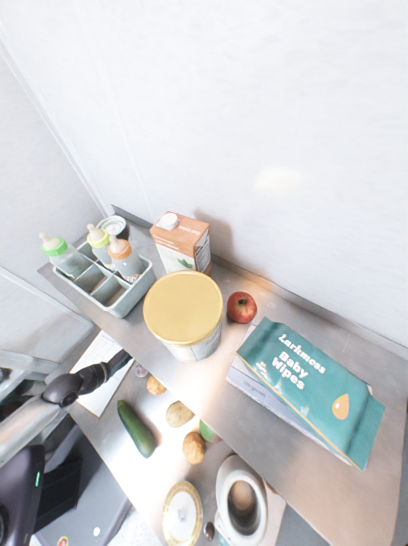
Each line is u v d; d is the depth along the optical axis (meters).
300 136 0.229
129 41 0.271
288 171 0.263
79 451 1.156
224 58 0.222
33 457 0.683
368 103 0.184
